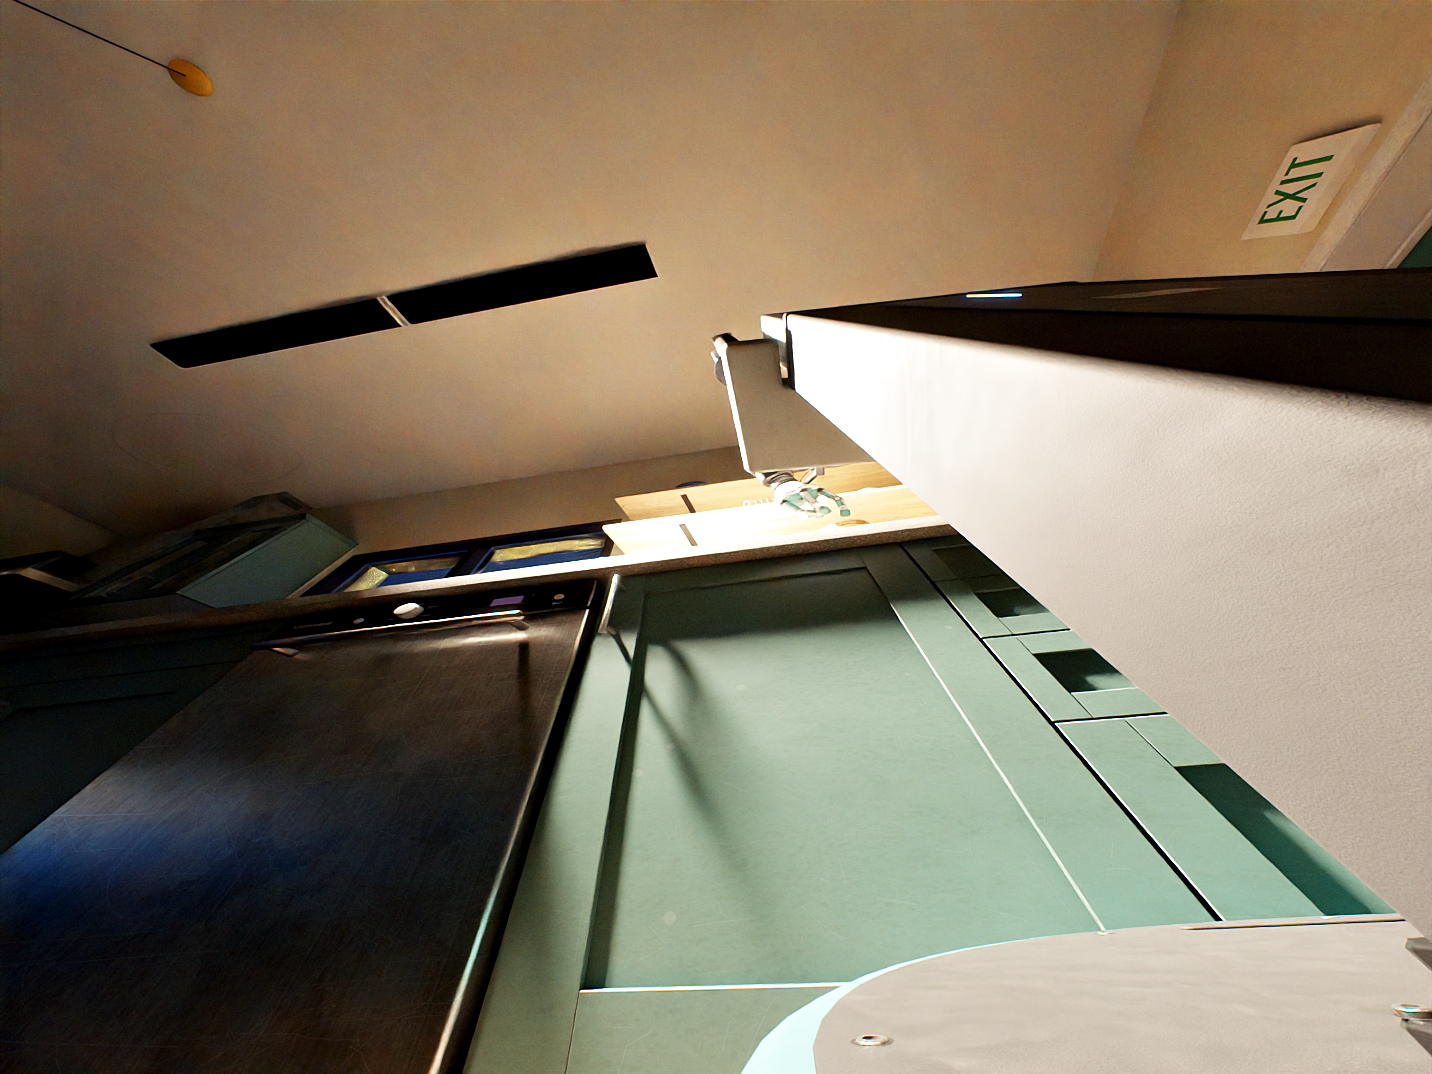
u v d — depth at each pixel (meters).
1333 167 1.262
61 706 0.764
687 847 0.403
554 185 1.817
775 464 0.716
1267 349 0.104
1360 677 0.076
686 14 1.473
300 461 2.907
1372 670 0.075
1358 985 0.116
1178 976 0.133
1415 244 1.334
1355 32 1.173
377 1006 0.328
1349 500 0.073
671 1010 0.308
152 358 2.323
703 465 2.707
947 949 0.316
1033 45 1.559
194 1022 0.338
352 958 0.358
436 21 1.463
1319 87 1.266
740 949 0.335
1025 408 0.144
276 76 1.547
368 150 1.710
